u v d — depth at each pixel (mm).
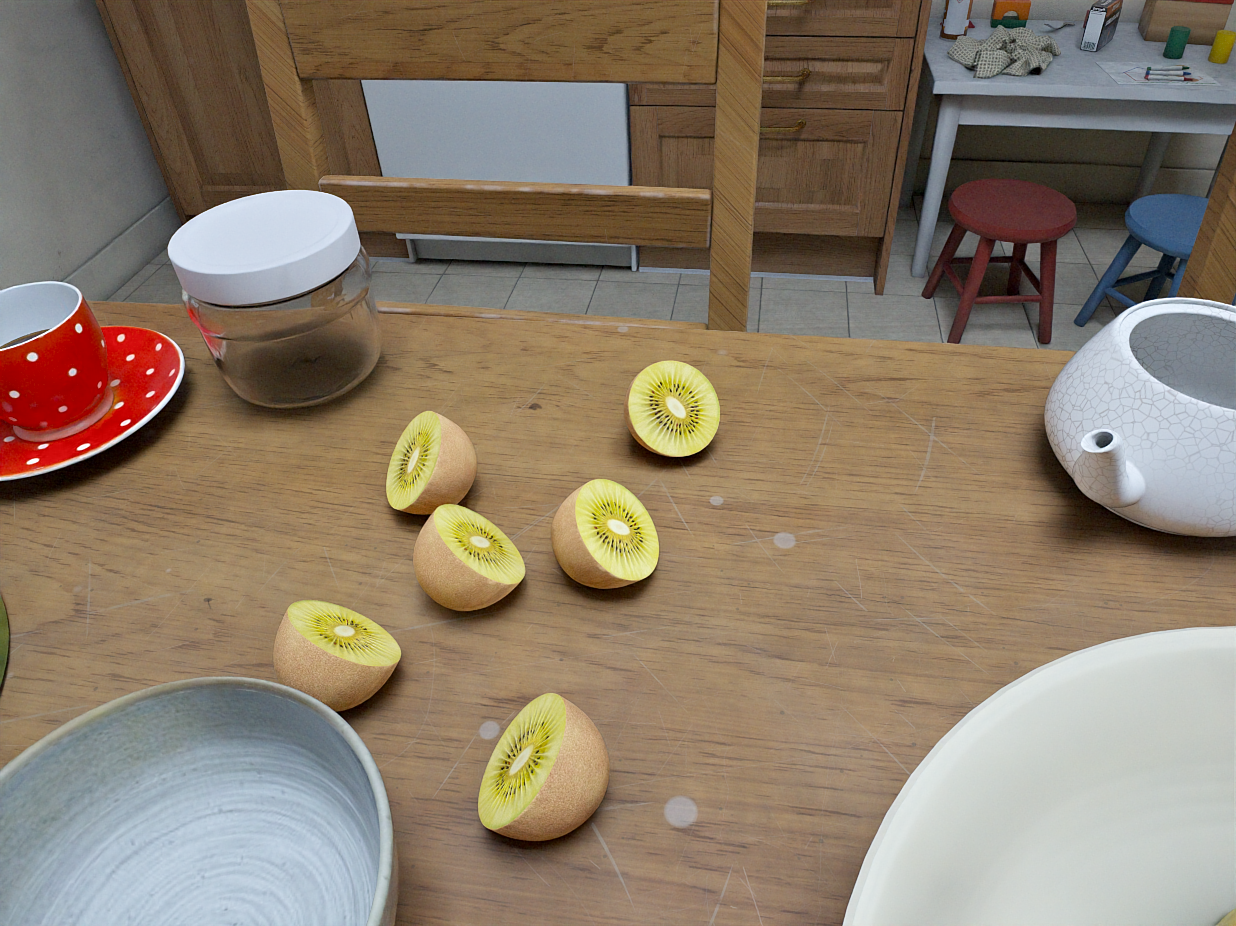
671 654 386
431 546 380
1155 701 274
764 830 324
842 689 368
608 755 350
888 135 1798
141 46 1924
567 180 1970
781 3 1625
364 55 698
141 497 480
